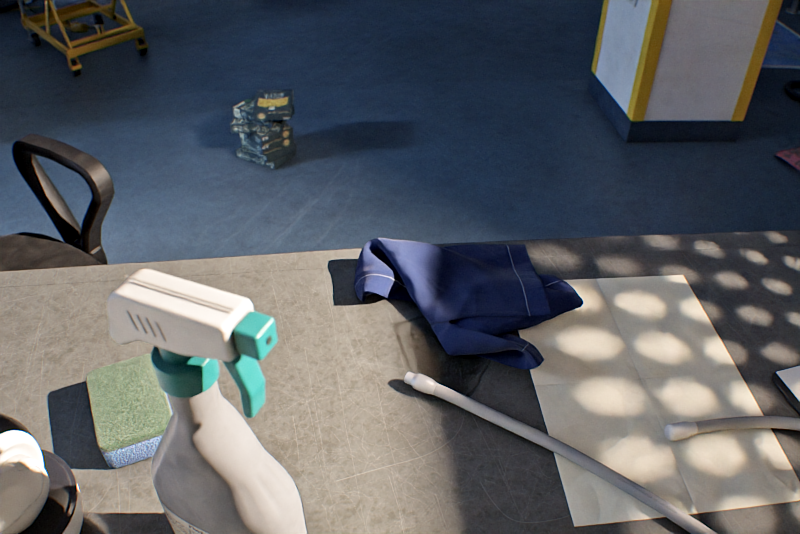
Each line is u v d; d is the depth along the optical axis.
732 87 2.578
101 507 0.525
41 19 3.586
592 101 3.001
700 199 2.409
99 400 0.568
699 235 0.802
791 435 0.579
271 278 0.740
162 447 0.400
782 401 0.609
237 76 3.183
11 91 3.127
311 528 0.516
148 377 0.588
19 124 2.856
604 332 0.678
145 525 0.514
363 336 0.674
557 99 3.007
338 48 3.442
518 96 3.022
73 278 0.739
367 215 2.308
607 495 0.537
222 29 3.681
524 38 3.579
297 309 0.703
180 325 0.308
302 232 2.234
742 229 2.272
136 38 3.334
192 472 0.389
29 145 1.350
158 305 0.310
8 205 2.370
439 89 3.066
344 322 0.689
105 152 2.648
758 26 2.407
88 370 0.636
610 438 0.580
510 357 0.649
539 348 0.662
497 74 3.204
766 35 2.429
